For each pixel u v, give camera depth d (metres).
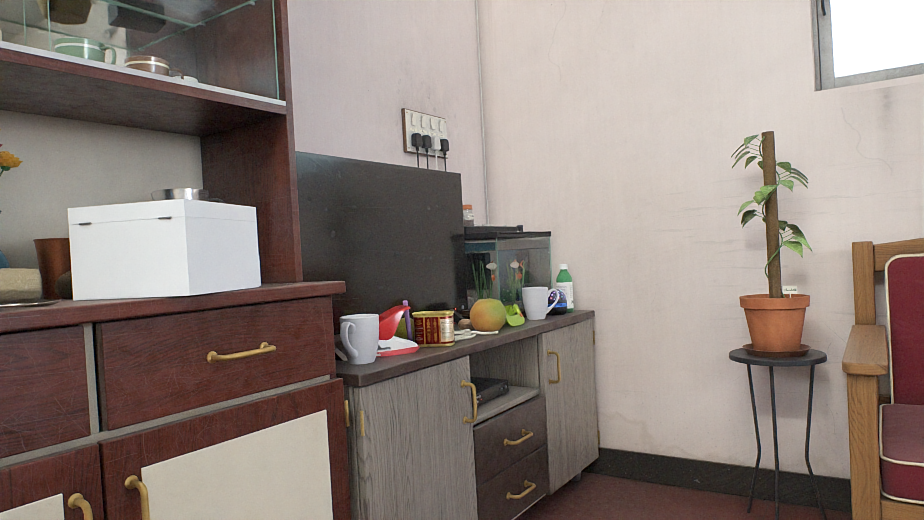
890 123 1.748
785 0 1.880
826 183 1.842
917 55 1.789
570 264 2.307
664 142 2.099
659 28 2.092
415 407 1.383
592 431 2.200
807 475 1.891
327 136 1.776
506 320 1.854
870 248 1.712
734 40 1.965
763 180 1.936
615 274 2.214
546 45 2.323
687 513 1.900
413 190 1.774
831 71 1.904
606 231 2.225
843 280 1.829
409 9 2.113
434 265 1.843
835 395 1.852
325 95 1.776
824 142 1.840
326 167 1.497
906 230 1.738
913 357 1.608
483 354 2.025
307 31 1.727
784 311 1.676
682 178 2.072
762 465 1.972
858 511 1.251
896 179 1.746
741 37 1.953
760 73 1.928
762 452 1.970
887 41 1.827
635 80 2.145
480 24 2.476
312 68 1.738
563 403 2.012
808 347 1.725
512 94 2.411
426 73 2.180
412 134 2.067
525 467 1.788
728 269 2.004
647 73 2.121
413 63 2.120
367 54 1.929
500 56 2.433
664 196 2.107
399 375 1.349
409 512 1.353
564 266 2.200
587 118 2.247
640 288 2.166
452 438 1.496
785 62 1.888
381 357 1.429
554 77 2.311
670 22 2.071
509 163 2.431
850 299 1.821
